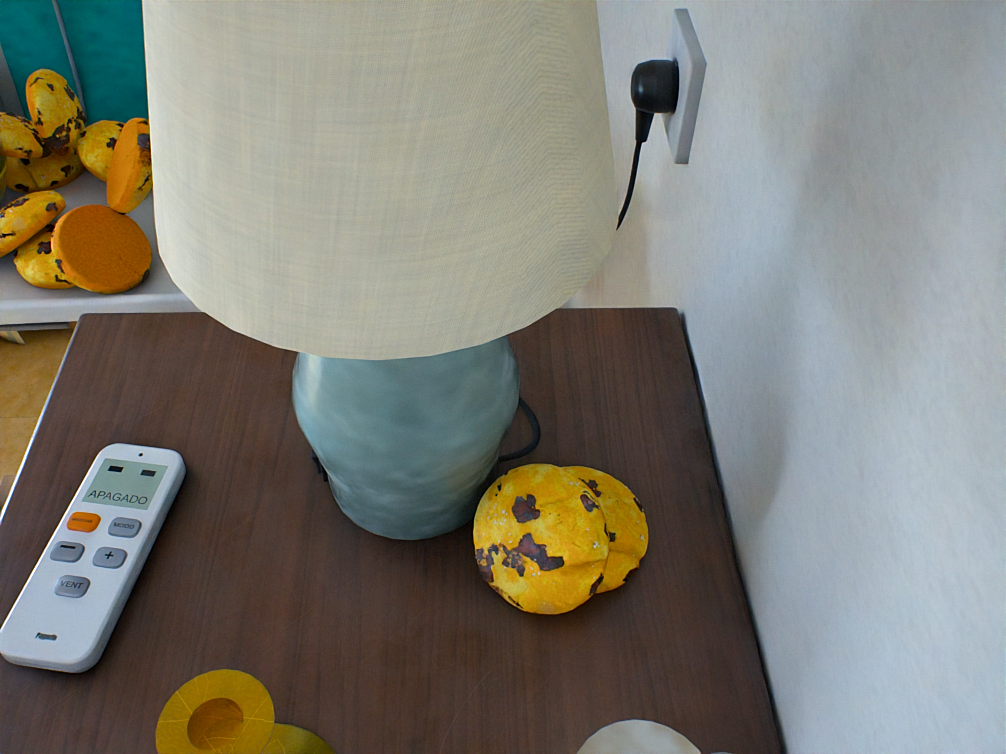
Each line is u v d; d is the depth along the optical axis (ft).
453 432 1.641
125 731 1.630
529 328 2.334
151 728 1.634
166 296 2.687
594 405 2.163
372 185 1.101
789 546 1.616
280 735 1.610
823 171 1.440
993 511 0.982
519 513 1.749
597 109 1.271
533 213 1.209
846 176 1.352
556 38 1.120
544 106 1.144
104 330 2.306
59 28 3.894
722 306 2.025
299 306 1.210
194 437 2.080
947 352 1.072
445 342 1.247
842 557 1.384
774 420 1.687
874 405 1.268
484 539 1.794
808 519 1.523
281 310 1.221
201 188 1.180
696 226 2.247
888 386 1.225
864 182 1.291
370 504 1.801
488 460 1.775
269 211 1.139
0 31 3.881
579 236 1.302
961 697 1.051
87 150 2.988
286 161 1.094
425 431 1.619
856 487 1.331
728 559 1.887
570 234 1.282
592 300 4.166
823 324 1.447
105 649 1.734
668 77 2.255
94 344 2.272
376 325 1.213
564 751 1.619
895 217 1.199
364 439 1.629
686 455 2.067
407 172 1.098
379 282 1.177
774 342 1.682
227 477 2.006
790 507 1.608
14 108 4.131
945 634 1.085
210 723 1.342
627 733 1.014
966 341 1.031
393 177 1.099
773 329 1.686
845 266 1.360
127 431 2.089
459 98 1.067
